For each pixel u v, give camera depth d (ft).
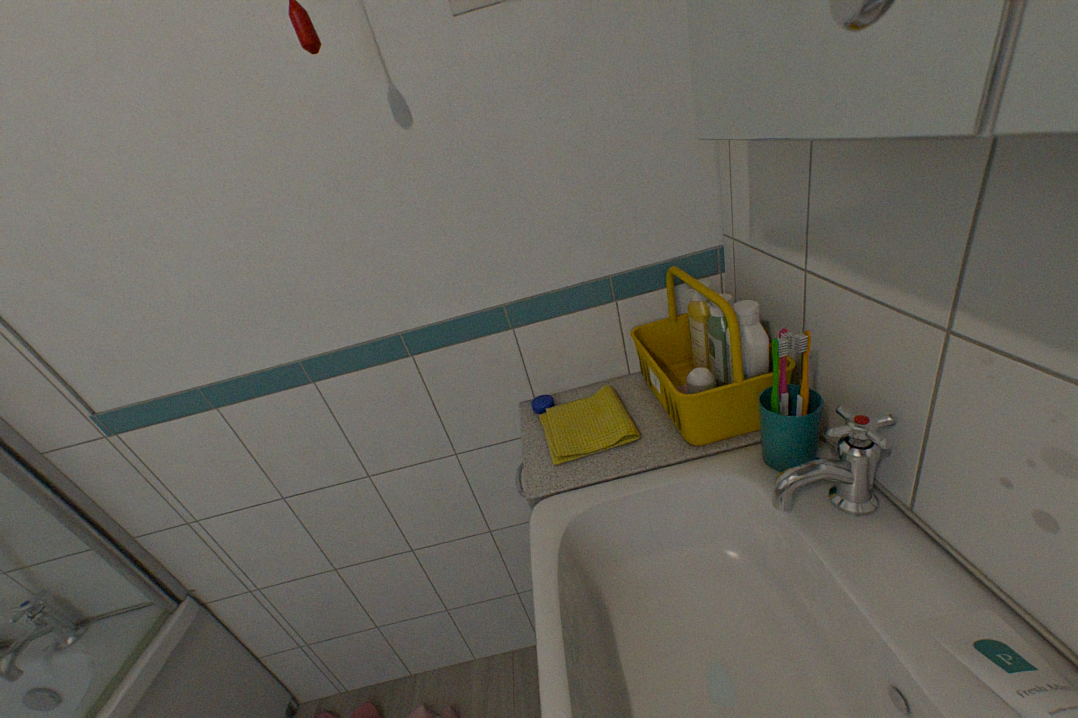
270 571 3.550
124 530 3.228
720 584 2.016
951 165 1.157
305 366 2.742
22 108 2.089
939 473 1.453
